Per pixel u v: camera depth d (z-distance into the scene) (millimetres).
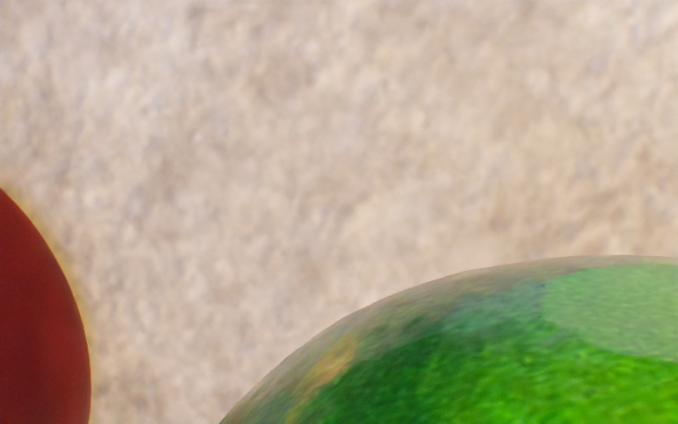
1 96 156
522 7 134
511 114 138
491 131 139
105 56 150
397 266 147
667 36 130
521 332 52
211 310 156
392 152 143
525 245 142
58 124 155
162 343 159
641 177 135
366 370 53
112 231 157
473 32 136
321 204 147
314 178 147
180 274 156
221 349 157
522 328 52
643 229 137
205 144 150
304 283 151
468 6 136
